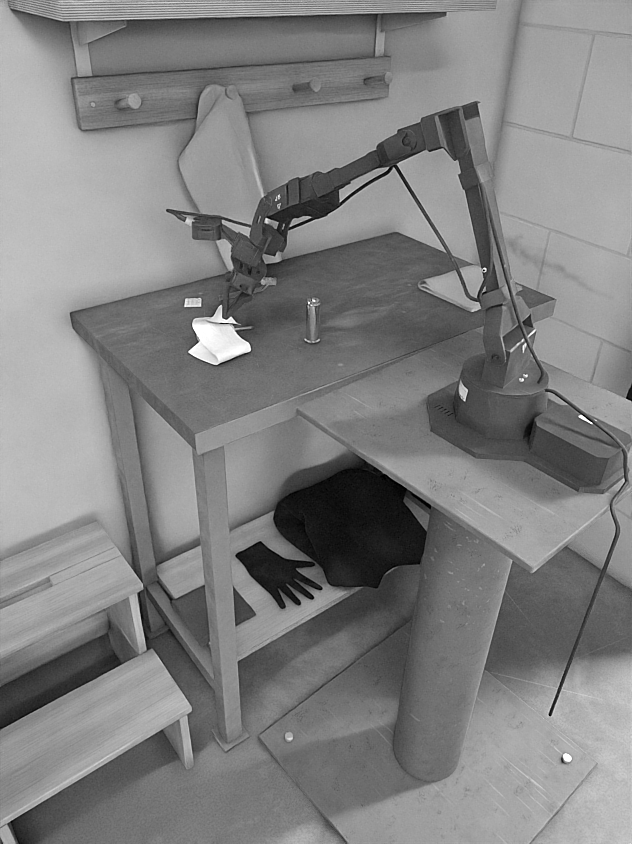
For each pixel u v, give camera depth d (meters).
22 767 1.292
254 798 1.464
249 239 1.151
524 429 0.977
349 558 1.710
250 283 1.113
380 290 1.449
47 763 1.299
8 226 1.184
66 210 1.232
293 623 1.601
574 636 1.839
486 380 0.972
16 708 1.619
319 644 1.793
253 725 1.601
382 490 1.866
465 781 1.496
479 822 1.426
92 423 1.475
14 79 1.087
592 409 1.076
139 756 1.532
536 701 1.676
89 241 1.284
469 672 1.284
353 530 1.774
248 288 1.118
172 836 1.397
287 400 1.089
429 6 1.237
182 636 1.583
